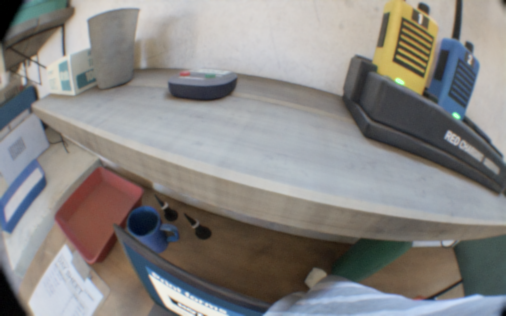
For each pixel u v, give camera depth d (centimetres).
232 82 14.4
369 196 7.2
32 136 29.7
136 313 19.0
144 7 18.4
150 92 14.3
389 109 10.2
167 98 13.2
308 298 9.7
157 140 8.4
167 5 18.3
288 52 20.8
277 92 17.3
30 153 29.2
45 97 14.6
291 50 20.5
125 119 9.8
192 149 8.2
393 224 7.0
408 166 9.9
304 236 43.1
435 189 8.2
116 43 12.4
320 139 10.7
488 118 13.6
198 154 8.0
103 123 9.0
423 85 11.5
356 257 26.6
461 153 9.6
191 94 12.6
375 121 11.4
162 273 13.1
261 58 22.0
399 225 7.0
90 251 24.7
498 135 13.3
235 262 34.7
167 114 10.8
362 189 7.5
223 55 22.6
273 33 19.6
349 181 7.9
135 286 23.8
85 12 17.1
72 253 21.3
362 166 9.1
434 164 11.1
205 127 10.0
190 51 22.8
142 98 12.9
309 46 19.7
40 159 35.1
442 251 35.0
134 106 11.5
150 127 9.3
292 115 13.1
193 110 11.7
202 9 18.7
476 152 8.7
